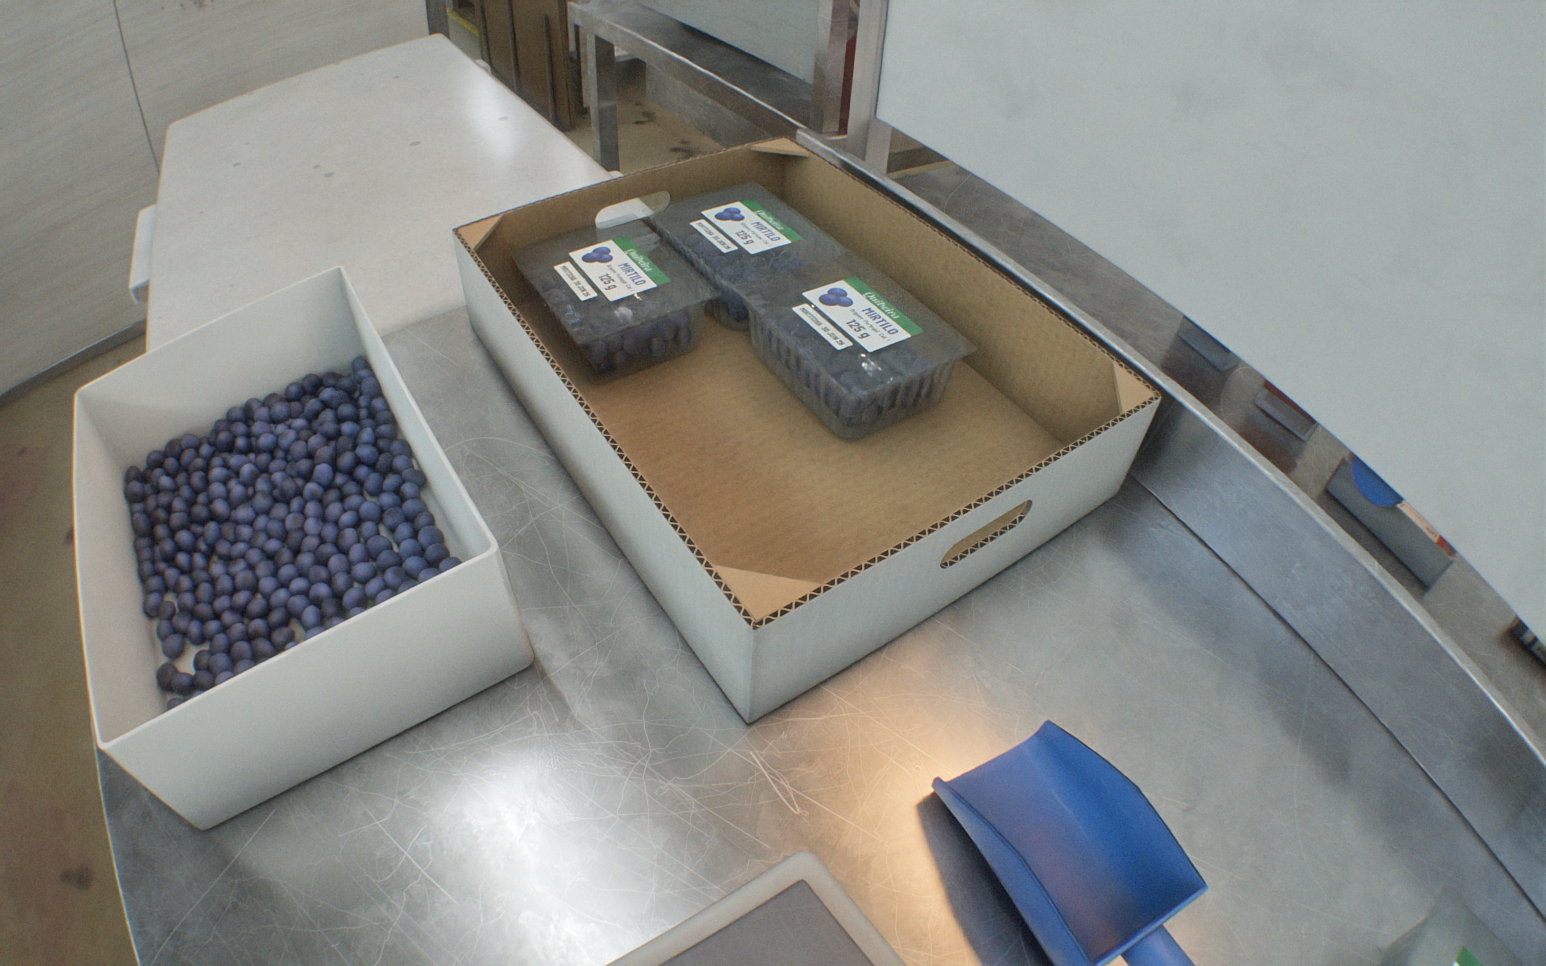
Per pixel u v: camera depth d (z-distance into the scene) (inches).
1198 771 15.78
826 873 11.59
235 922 12.42
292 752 13.96
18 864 37.97
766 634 14.20
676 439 21.60
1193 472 19.73
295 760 14.15
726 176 26.80
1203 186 18.18
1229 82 16.12
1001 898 14.05
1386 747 15.85
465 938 13.03
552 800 15.13
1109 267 29.30
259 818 14.04
